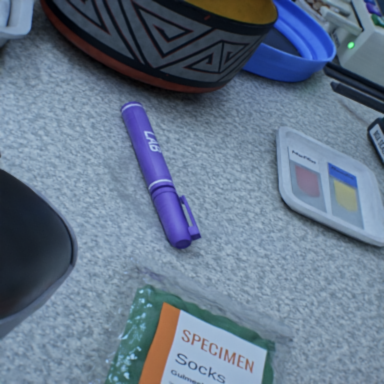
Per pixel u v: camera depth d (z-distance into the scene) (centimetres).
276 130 64.4
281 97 70.2
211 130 58.9
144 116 52.5
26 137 46.8
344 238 56.3
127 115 52.7
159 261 44.0
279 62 69.7
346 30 85.9
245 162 57.7
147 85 59.4
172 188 47.5
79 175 46.5
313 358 44.0
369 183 62.9
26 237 17.2
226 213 51.2
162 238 45.8
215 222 49.8
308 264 51.3
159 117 56.5
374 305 51.4
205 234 48.2
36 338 35.3
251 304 45.1
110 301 39.6
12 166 44.0
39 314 36.6
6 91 49.5
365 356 46.6
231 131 60.3
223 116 61.6
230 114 62.5
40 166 45.3
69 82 54.1
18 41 55.1
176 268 44.3
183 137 56.0
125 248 43.4
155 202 47.1
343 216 58.2
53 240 18.8
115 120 53.3
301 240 53.2
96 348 36.7
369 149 71.1
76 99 52.9
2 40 50.1
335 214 57.8
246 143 60.0
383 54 81.5
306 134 66.7
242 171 56.4
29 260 16.9
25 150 45.8
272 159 60.1
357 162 64.4
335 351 45.5
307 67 71.5
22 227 17.3
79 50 58.4
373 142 71.5
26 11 52.3
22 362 33.9
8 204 17.5
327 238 55.1
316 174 61.3
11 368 33.3
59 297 38.1
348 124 73.2
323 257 52.9
